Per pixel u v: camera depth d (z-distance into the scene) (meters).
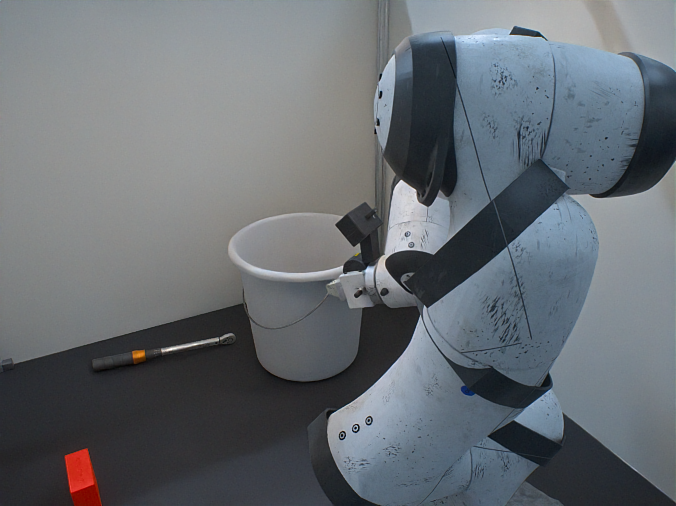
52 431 1.071
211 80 1.215
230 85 1.238
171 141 1.226
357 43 1.338
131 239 1.269
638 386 0.931
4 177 1.104
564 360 1.067
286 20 1.239
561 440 0.573
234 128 1.280
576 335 1.027
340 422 0.534
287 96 1.309
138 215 1.256
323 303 1.084
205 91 1.218
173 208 1.287
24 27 1.026
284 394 1.157
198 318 1.411
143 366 1.243
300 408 1.119
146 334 1.352
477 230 0.364
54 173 1.143
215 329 1.367
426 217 0.773
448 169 0.383
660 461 0.925
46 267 1.208
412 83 0.372
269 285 1.068
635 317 0.908
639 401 0.936
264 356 1.189
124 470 0.986
